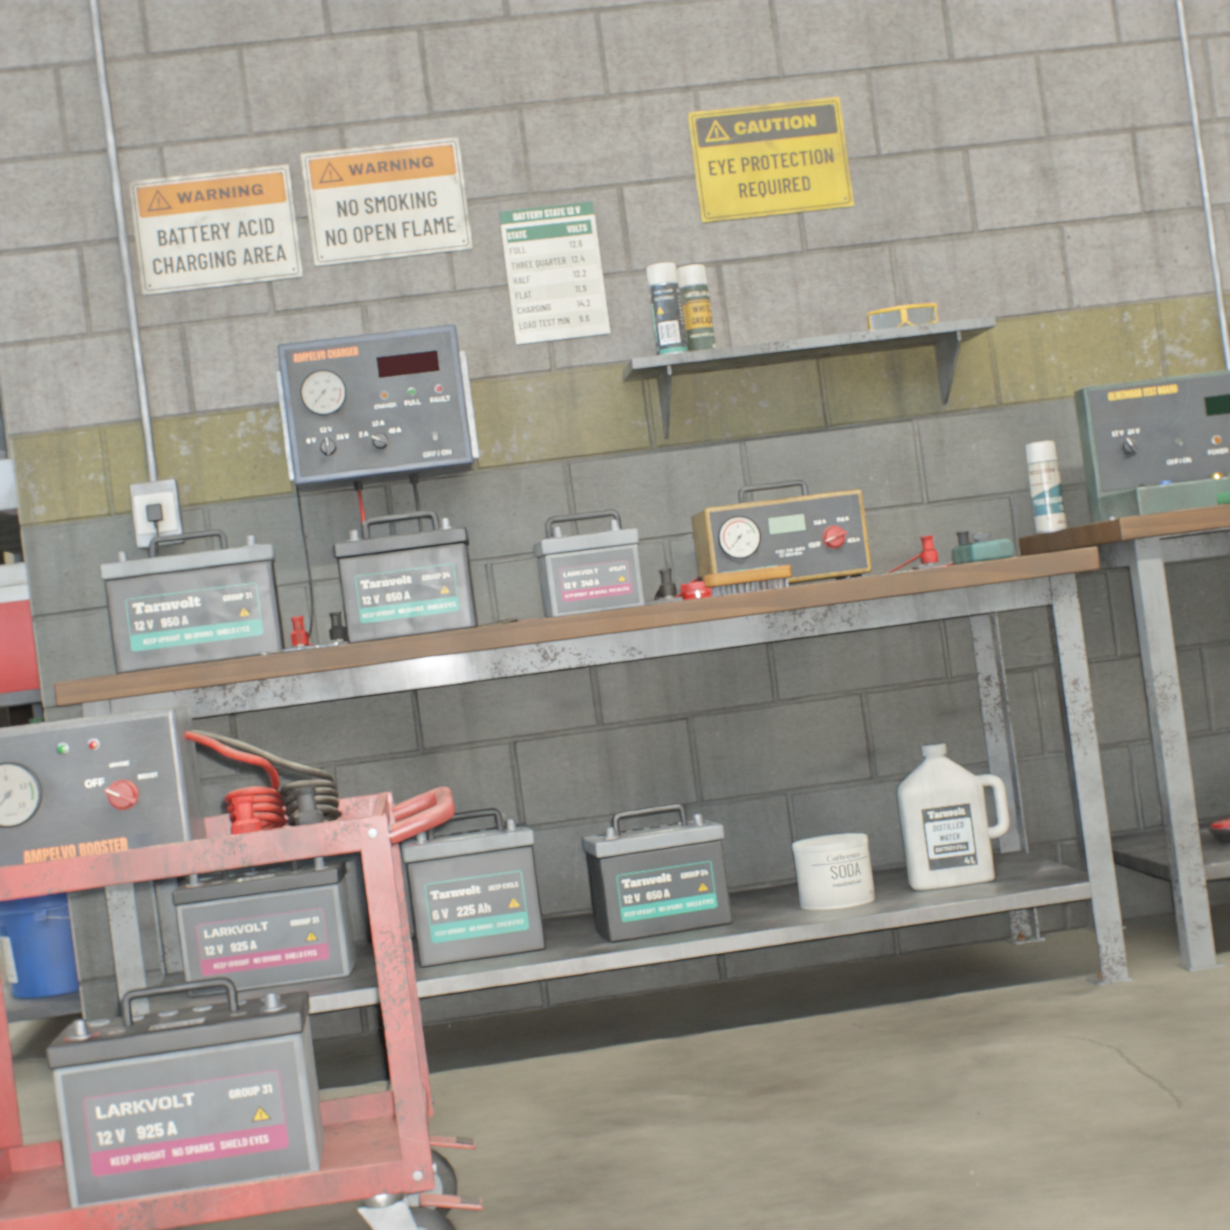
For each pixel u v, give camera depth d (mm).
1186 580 4671
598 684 4537
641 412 4561
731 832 4556
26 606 4782
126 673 3769
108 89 4438
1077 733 3977
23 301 4439
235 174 4483
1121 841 4511
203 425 4468
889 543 4606
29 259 4442
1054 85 4672
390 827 2544
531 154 4553
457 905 4018
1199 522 3970
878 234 4623
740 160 4591
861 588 3903
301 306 4495
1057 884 4012
